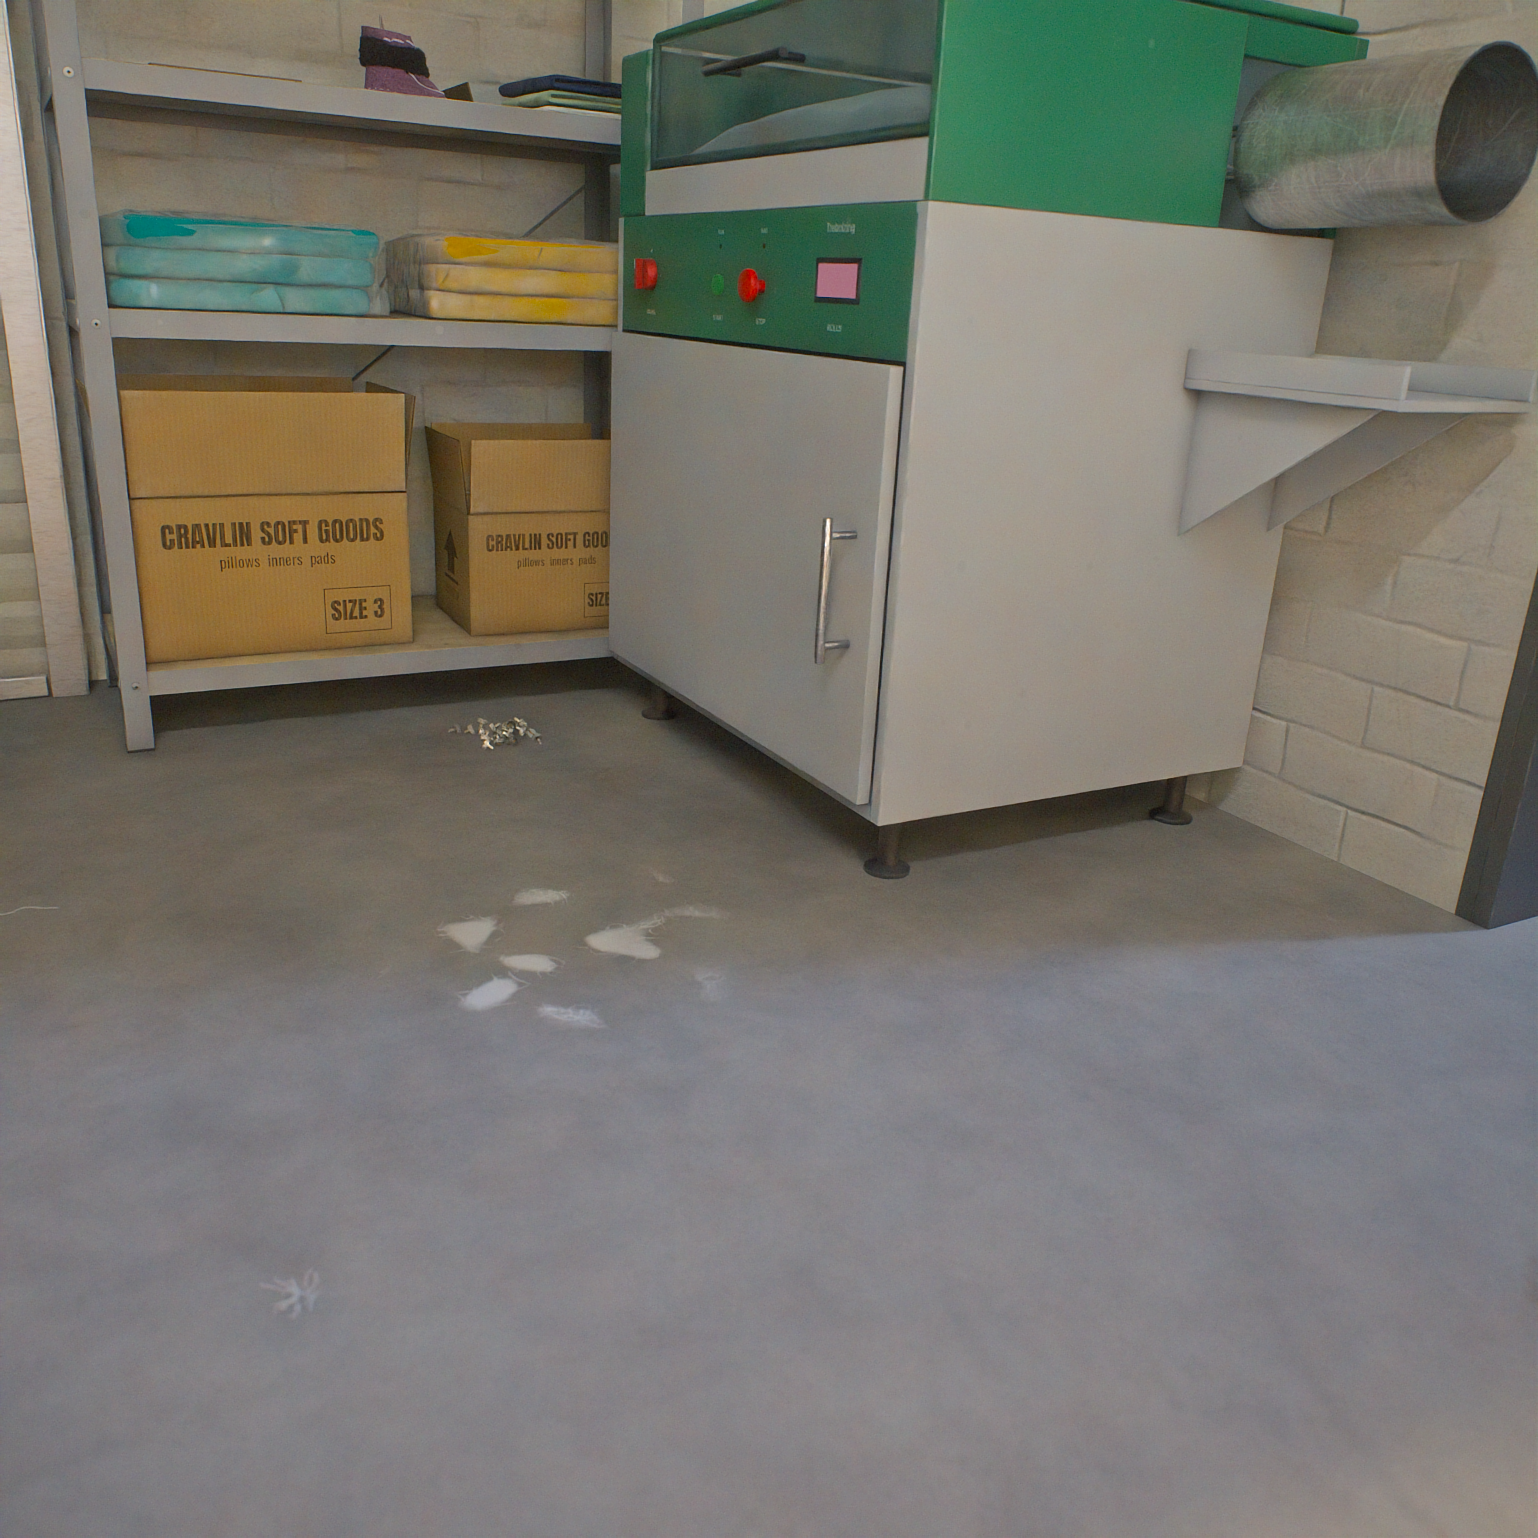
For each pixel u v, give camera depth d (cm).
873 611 153.3
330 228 192.7
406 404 210.6
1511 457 154.1
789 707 172.6
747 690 182.3
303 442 200.2
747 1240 103.0
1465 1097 127.4
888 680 155.1
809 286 159.9
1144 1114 121.9
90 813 175.9
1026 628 162.2
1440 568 163.5
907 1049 130.5
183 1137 111.7
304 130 218.6
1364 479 171.2
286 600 206.9
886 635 154.3
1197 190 153.9
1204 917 162.7
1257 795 192.5
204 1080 119.6
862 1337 94.0
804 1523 79.5
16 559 214.0
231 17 211.2
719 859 171.9
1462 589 161.3
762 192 166.9
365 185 227.9
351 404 201.4
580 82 208.9
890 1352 92.8
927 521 150.3
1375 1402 90.7
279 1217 102.8
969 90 136.2
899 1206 107.8
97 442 183.5
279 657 206.8
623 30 240.1
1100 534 163.1
